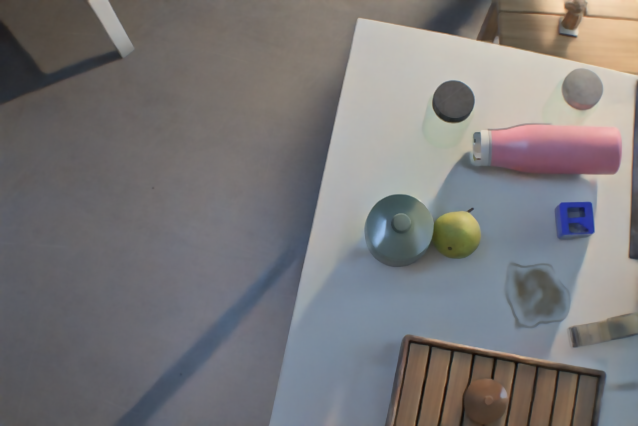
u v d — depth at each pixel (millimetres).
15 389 1800
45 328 1836
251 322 1837
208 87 1980
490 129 1119
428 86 1183
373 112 1173
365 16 2024
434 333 1094
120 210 1905
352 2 2035
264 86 1979
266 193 1912
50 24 2031
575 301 1103
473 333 1093
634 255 1116
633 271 1112
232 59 1998
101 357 1819
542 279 1110
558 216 1112
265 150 1938
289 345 1092
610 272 1112
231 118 1959
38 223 1899
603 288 1107
